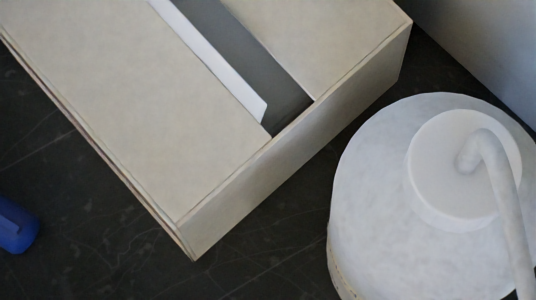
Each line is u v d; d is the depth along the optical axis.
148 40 0.405
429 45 0.488
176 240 0.425
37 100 0.475
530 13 0.390
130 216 0.460
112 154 0.391
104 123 0.395
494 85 0.470
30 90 0.476
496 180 0.257
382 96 0.480
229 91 0.400
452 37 0.466
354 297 0.398
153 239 0.457
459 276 0.328
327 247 0.434
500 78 0.459
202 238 0.429
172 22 0.405
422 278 0.329
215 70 0.400
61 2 0.409
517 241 0.252
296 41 0.407
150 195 0.387
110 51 0.404
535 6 0.383
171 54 0.404
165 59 0.403
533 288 0.250
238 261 0.455
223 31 0.428
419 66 0.484
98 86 0.399
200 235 0.422
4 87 0.476
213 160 0.392
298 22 0.409
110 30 0.406
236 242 0.458
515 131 0.346
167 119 0.396
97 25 0.407
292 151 0.429
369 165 0.337
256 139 0.394
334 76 0.403
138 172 0.389
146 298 0.449
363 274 0.341
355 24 0.410
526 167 0.337
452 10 0.444
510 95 0.465
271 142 0.394
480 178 0.301
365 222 0.333
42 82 0.417
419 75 0.483
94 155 0.468
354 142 0.349
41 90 0.476
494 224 0.322
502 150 0.261
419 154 0.303
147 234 0.458
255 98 0.388
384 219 0.328
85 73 0.401
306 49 0.406
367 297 0.375
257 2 0.411
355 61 0.405
